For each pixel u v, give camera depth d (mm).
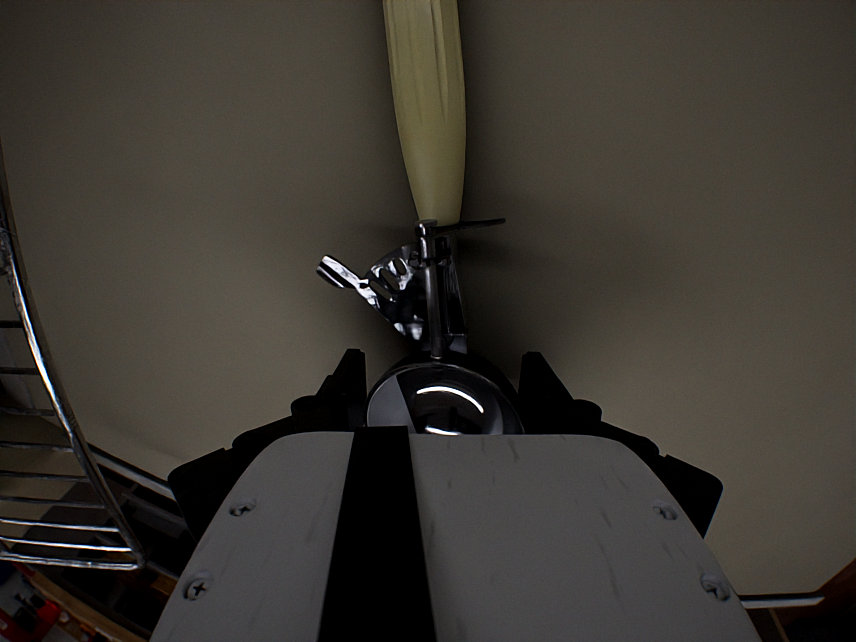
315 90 128
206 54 125
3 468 240
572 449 79
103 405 245
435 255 117
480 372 130
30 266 196
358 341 176
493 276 151
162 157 148
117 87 134
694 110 107
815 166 103
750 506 187
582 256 141
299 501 63
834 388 141
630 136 117
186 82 131
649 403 165
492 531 55
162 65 128
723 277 132
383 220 148
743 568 218
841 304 123
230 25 118
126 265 180
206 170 149
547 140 124
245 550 51
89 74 132
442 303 130
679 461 93
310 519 58
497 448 81
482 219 142
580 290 147
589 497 62
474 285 154
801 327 133
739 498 185
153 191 157
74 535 1573
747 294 133
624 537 52
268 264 165
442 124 107
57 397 126
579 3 99
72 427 136
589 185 129
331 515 59
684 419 166
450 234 123
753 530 196
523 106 120
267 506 61
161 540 1777
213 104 135
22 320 106
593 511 59
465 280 154
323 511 60
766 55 91
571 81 113
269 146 141
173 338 197
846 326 127
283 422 113
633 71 107
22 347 241
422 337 139
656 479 68
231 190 152
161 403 226
